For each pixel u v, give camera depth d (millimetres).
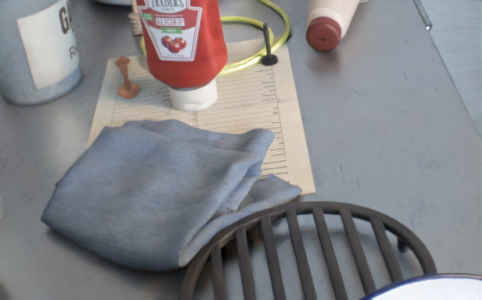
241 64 810
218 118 730
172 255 518
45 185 652
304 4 952
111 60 859
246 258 529
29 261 563
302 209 575
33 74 763
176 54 715
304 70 802
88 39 917
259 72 804
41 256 567
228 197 583
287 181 633
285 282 529
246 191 593
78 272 550
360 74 785
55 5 755
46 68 768
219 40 720
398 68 789
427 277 359
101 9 998
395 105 726
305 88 769
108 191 600
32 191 645
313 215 567
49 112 767
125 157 639
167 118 737
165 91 785
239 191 590
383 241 534
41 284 539
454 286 365
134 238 549
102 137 660
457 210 583
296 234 548
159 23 704
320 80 780
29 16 734
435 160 643
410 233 538
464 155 646
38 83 770
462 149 654
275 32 888
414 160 646
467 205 587
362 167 644
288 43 860
